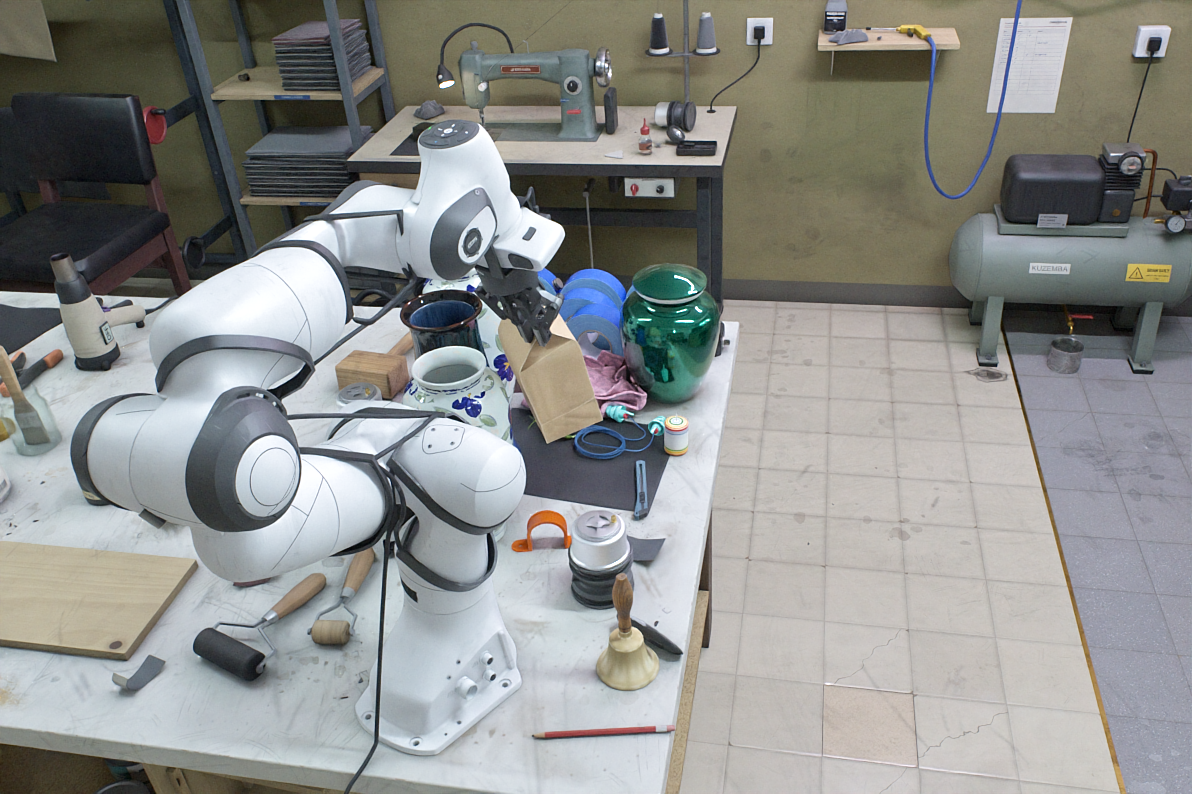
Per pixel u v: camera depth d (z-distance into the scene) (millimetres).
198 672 1366
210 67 3778
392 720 1254
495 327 1695
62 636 1417
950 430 3126
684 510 1586
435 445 1107
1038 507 2806
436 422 1138
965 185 3490
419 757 1231
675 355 1722
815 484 2947
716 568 2681
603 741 1235
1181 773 2095
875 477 2957
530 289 1290
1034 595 2533
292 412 1886
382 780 1215
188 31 3341
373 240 1125
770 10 3293
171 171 4062
